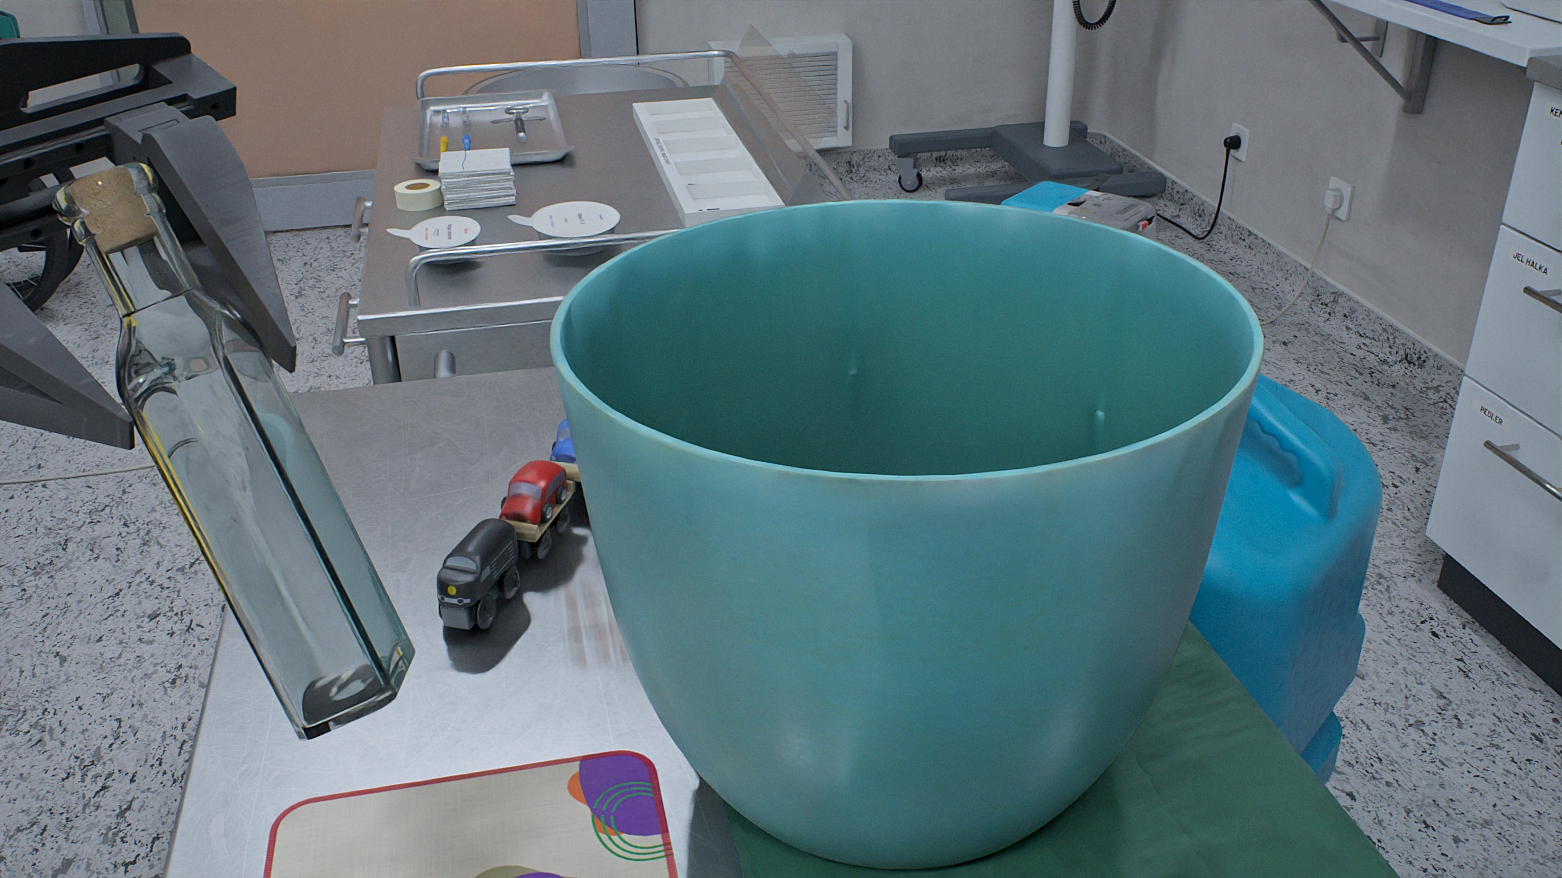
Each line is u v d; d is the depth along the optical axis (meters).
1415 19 2.272
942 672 0.513
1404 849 1.849
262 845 0.652
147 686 2.193
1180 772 0.686
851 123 4.228
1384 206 3.125
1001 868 0.632
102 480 2.776
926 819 0.568
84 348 3.345
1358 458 1.721
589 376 0.635
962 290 0.737
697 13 4.078
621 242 1.240
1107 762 0.602
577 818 0.661
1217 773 0.685
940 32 4.263
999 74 4.367
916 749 0.536
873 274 0.740
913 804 0.559
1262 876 0.625
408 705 0.741
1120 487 0.486
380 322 1.214
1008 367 0.741
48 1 3.697
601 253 1.336
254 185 3.963
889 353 0.757
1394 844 1.857
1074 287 0.704
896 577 0.488
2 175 0.380
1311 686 1.696
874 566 0.487
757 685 0.536
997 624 0.503
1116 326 0.691
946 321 0.746
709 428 0.735
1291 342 3.277
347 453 0.989
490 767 0.697
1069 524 0.486
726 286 0.717
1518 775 1.971
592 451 0.543
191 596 2.412
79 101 0.412
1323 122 3.316
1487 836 1.868
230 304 0.393
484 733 0.720
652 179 1.537
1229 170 3.764
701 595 0.526
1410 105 2.948
